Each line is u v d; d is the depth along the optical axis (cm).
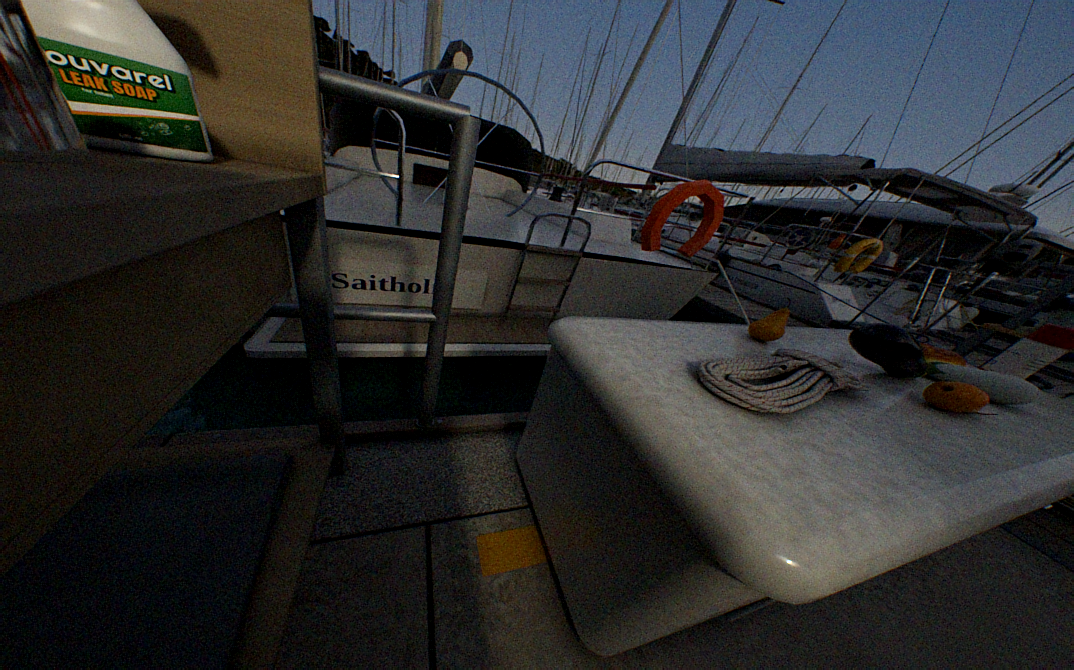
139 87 22.6
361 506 75.2
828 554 28.2
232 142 37.6
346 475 81.7
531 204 363.5
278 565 51.0
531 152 430.5
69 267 11.2
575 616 59.0
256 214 24.4
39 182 12.3
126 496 54.3
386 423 94.6
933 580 84.5
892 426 50.6
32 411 15.2
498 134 459.0
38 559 45.3
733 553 29.3
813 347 81.1
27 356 14.9
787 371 58.6
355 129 438.5
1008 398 65.4
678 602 37.9
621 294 227.5
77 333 17.1
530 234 166.1
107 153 22.6
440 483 84.5
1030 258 404.9
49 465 16.1
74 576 44.3
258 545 51.9
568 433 63.0
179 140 25.2
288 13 32.6
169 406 24.3
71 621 40.5
